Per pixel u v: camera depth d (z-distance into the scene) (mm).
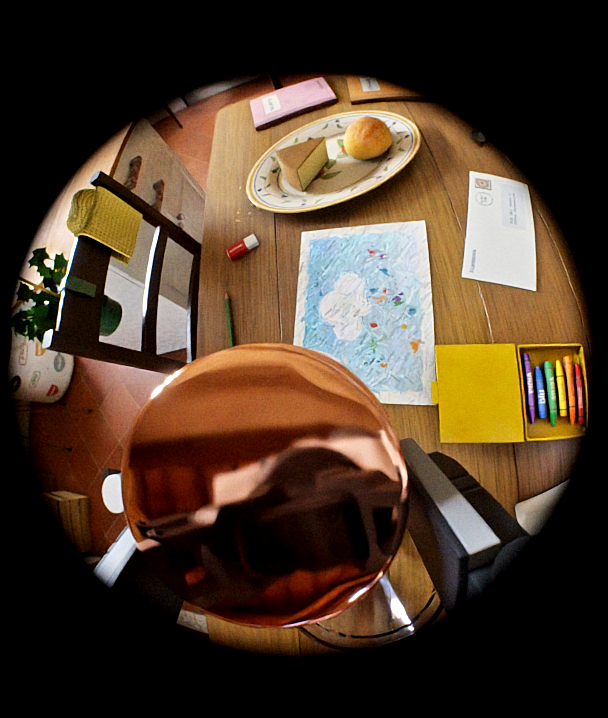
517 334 327
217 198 536
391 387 359
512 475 295
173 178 1025
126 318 992
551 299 321
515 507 283
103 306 480
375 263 404
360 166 444
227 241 499
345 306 403
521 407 294
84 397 1577
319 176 463
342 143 468
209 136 1813
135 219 535
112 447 1425
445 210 391
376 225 417
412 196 412
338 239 431
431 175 410
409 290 380
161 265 613
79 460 1488
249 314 449
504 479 297
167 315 1023
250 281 463
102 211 462
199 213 1208
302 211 433
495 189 372
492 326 339
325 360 54
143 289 822
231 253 474
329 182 454
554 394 287
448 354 329
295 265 444
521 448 298
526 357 307
